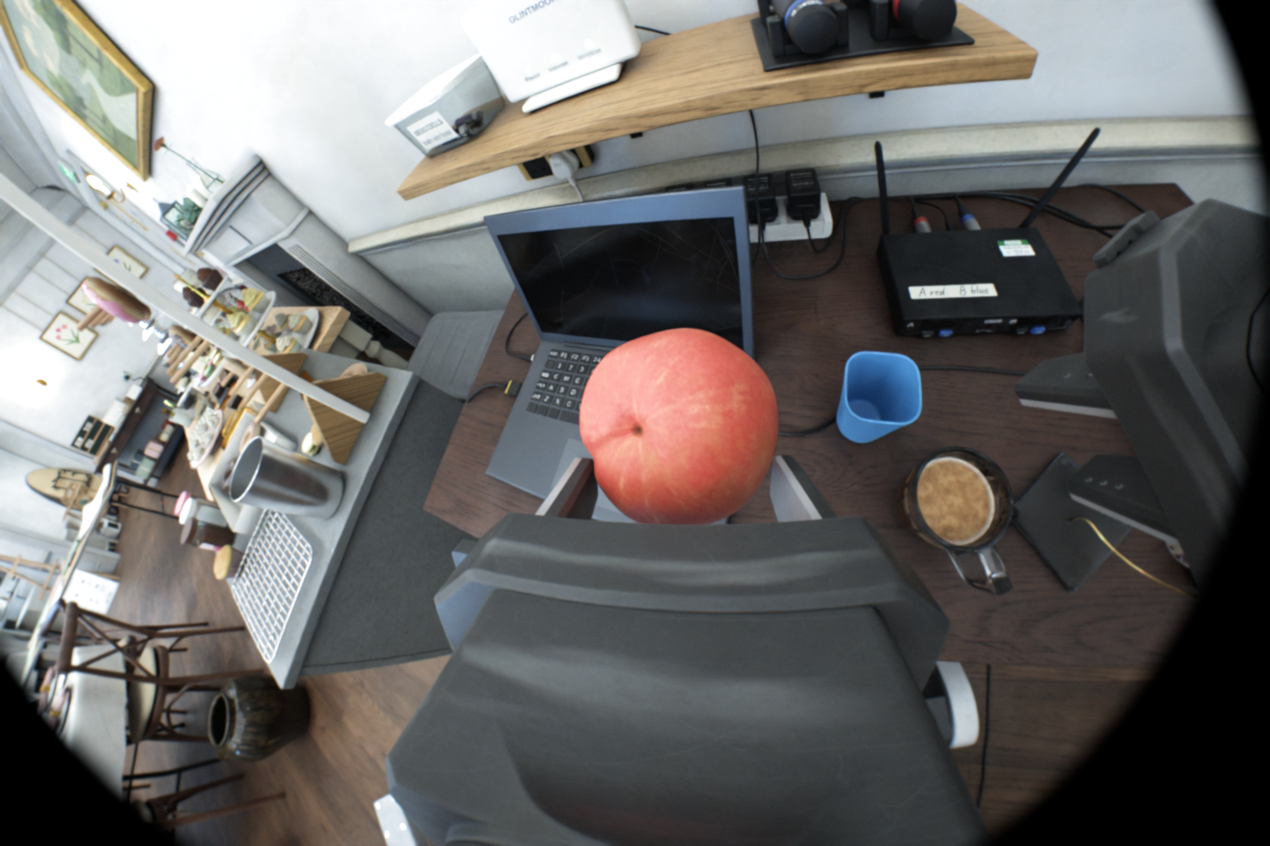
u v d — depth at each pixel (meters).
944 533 0.183
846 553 0.056
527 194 0.728
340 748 0.741
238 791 0.640
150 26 0.501
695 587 0.057
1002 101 0.306
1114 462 0.061
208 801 0.604
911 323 0.315
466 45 0.486
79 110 0.829
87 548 2.103
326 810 0.584
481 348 1.030
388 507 0.516
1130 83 0.201
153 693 0.639
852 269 0.416
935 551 0.214
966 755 0.309
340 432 0.514
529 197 0.724
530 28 0.324
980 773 0.273
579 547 0.073
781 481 0.114
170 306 0.296
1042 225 0.307
